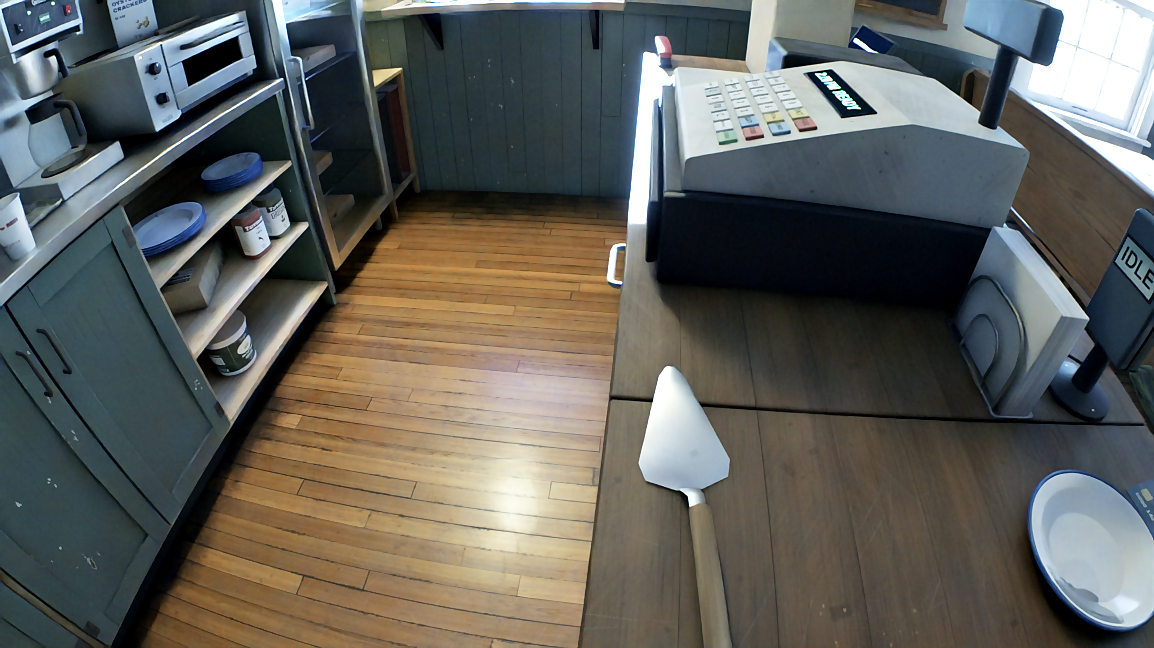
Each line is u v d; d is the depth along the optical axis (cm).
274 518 136.2
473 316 202.3
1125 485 37.1
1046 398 46.3
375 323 199.4
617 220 255.0
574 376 179.2
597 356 186.3
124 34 119.1
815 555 36.0
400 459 153.5
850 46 123.6
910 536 36.4
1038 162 159.7
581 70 233.0
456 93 245.7
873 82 57.1
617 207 264.6
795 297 58.8
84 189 96.1
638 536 37.8
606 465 42.5
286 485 144.7
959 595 32.2
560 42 225.5
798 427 45.0
